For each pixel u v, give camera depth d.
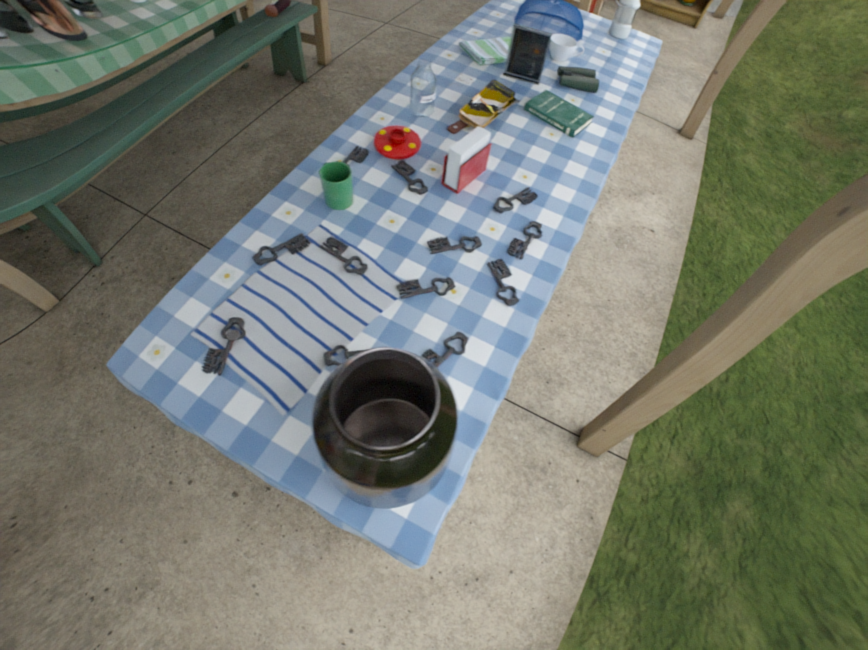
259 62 2.818
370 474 0.645
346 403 0.886
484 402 0.955
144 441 1.564
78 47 1.499
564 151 1.397
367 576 1.422
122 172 2.234
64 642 1.262
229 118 2.496
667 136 2.761
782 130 3.062
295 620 1.330
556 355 1.890
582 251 2.196
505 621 1.382
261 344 0.979
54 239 1.981
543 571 1.470
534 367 1.853
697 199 2.476
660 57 3.356
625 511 1.589
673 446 1.759
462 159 1.176
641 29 3.603
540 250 1.183
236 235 1.125
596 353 1.911
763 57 3.610
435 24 3.229
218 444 0.866
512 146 1.387
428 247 1.158
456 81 1.542
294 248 1.110
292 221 1.163
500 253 1.167
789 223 2.528
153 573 1.344
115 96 2.567
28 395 1.598
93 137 1.730
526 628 1.374
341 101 2.637
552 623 1.385
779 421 1.847
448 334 1.032
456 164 1.191
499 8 1.895
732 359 0.968
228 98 2.596
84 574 1.329
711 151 2.745
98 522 1.402
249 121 2.490
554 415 1.754
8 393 1.598
